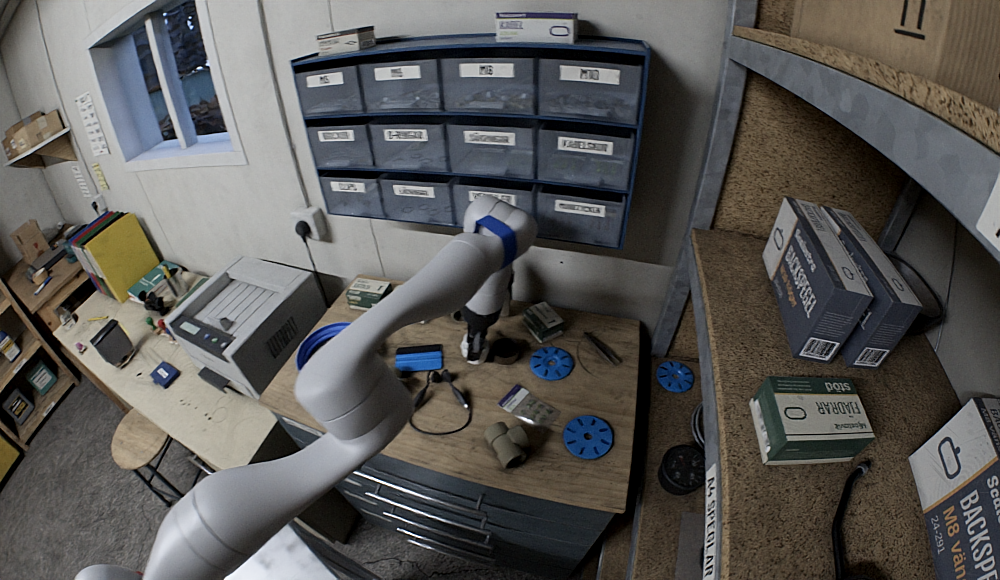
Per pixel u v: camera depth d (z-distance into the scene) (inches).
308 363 14.07
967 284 13.62
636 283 34.13
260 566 20.05
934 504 8.62
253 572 19.62
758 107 20.22
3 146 42.75
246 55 29.20
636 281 34.00
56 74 36.37
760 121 20.71
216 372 36.72
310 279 40.68
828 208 19.45
